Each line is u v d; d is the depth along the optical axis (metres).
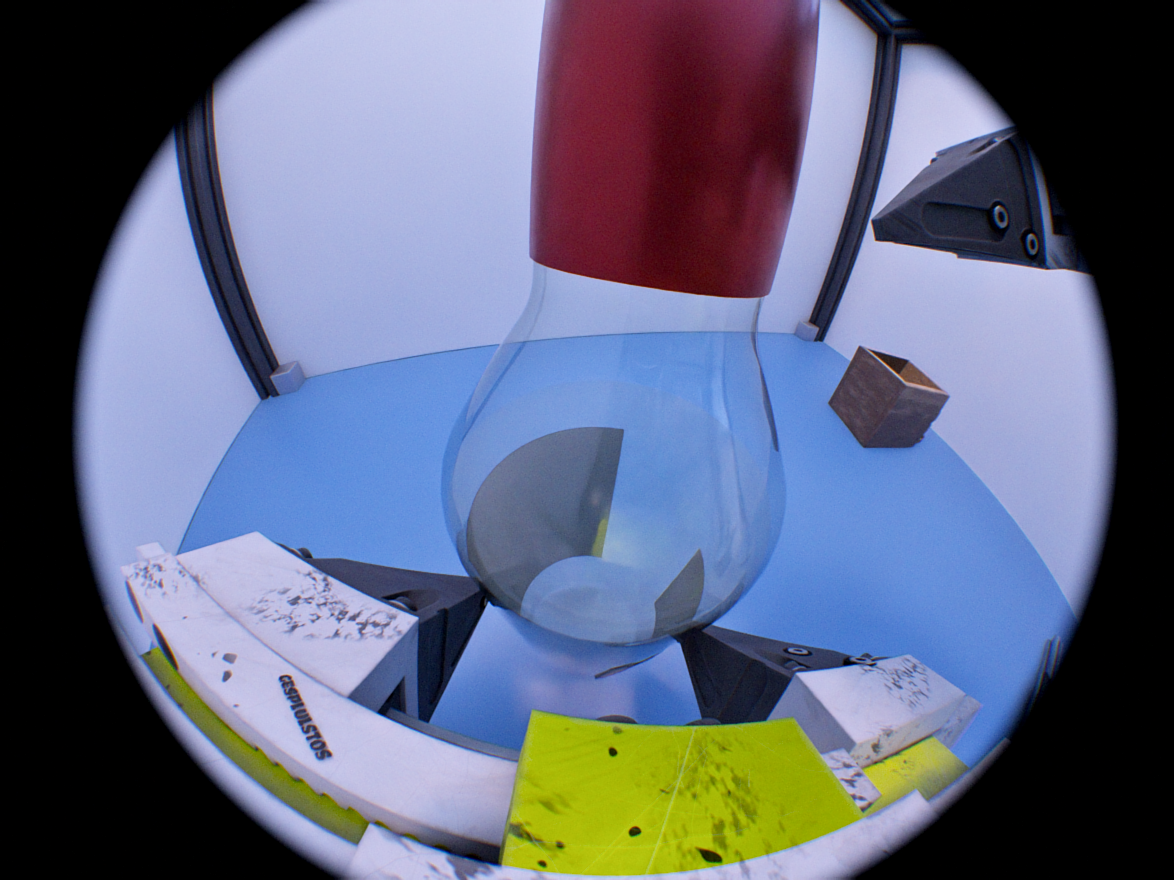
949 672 0.118
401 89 0.183
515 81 0.219
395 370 0.396
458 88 0.207
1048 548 0.155
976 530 0.228
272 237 0.230
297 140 0.169
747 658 0.058
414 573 0.073
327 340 0.355
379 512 0.230
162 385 0.140
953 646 0.134
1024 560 0.174
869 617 0.176
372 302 0.351
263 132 0.137
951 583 0.182
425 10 0.116
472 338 0.442
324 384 0.364
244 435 0.271
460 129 0.244
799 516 0.257
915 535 0.233
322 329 0.342
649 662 0.166
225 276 0.202
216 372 0.229
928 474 0.307
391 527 0.221
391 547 0.208
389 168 0.247
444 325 0.413
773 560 0.223
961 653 0.126
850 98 0.258
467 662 0.156
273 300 0.281
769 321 0.590
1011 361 0.227
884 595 0.188
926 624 0.158
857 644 0.161
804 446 0.333
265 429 0.284
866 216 0.411
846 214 0.436
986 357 0.272
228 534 0.174
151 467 0.121
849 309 0.537
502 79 0.213
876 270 0.445
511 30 0.167
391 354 0.411
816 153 0.344
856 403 0.354
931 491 0.282
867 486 0.288
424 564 0.203
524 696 0.145
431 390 0.364
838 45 0.180
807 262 0.507
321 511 0.219
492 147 0.272
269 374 0.315
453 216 0.317
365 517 0.223
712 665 0.070
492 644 0.168
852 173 0.374
